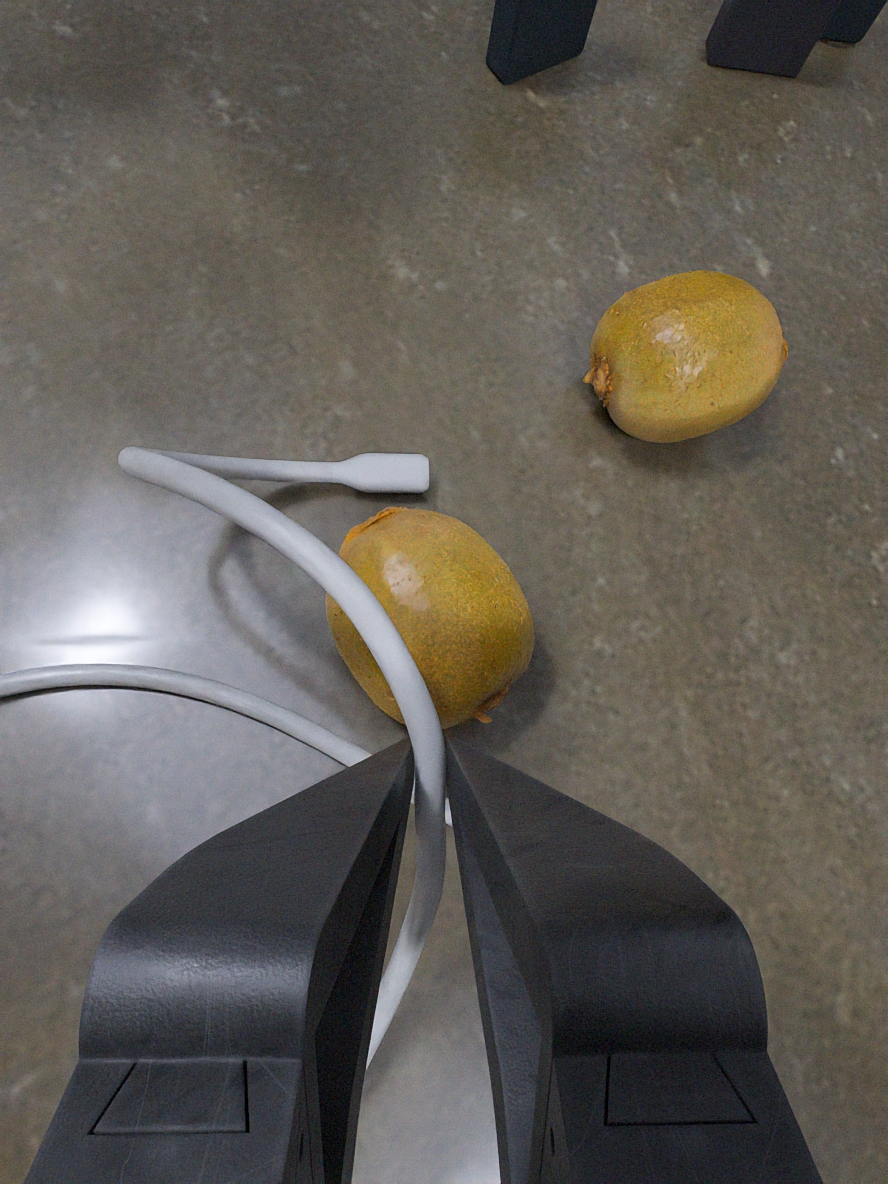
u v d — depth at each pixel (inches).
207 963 2.59
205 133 9.92
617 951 2.66
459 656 6.75
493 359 9.52
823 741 8.66
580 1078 2.51
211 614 8.13
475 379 9.41
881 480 9.79
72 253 9.15
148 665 7.89
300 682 8.05
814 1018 7.78
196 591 8.18
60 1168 2.23
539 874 3.17
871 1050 7.76
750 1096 2.47
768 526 9.37
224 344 9.08
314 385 9.08
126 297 9.08
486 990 4.03
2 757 7.46
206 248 9.42
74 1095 2.42
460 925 7.58
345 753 7.68
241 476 7.92
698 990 2.61
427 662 6.73
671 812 8.19
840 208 11.05
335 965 3.02
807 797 8.44
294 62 10.46
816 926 8.05
